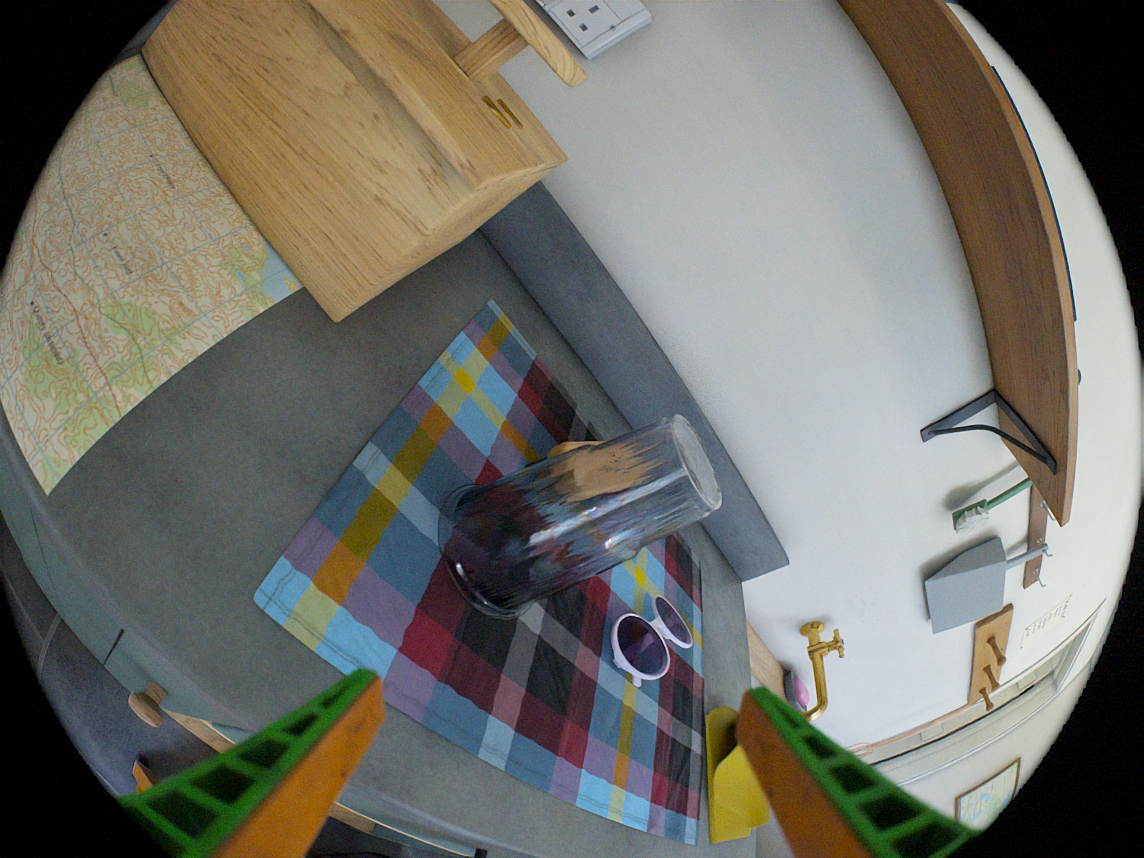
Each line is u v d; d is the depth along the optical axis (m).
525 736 0.258
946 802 1.278
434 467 0.307
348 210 0.242
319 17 0.176
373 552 0.238
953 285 0.482
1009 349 0.439
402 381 0.319
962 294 0.485
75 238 0.136
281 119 0.213
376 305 0.328
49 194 0.110
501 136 0.272
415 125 0.212
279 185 0.237
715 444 0.639
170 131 0.203
